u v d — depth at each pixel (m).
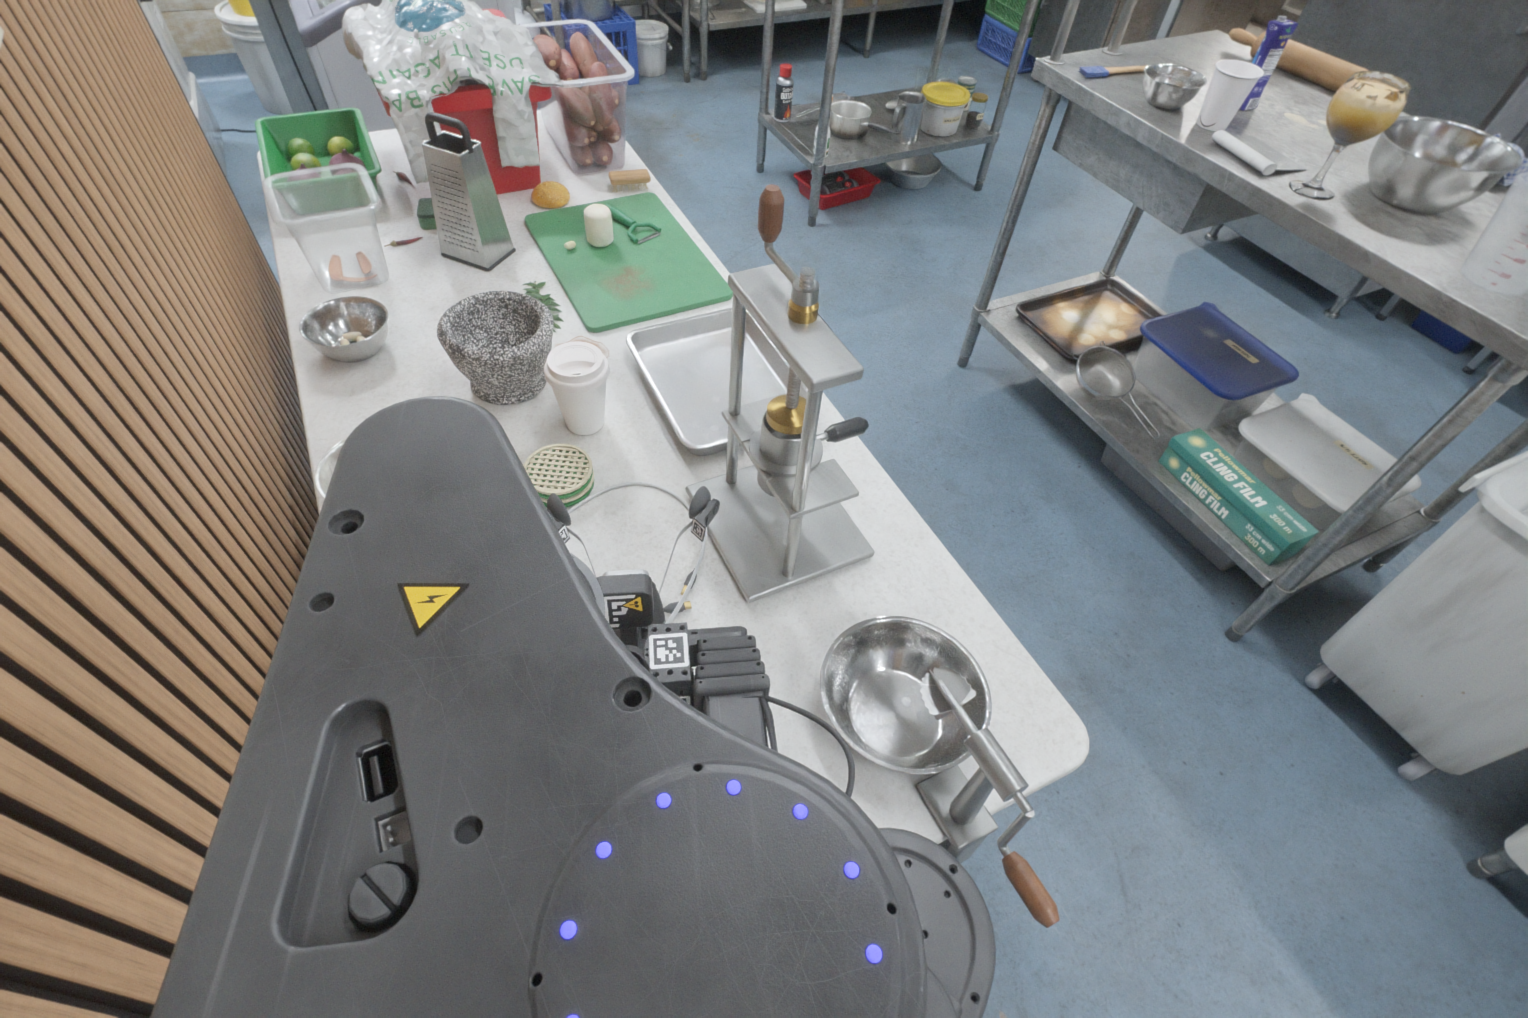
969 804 0.770
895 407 2.348
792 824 0.152
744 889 0.144
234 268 1.410
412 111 1.366
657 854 0.147
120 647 0.592
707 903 0.142
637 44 3.725
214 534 0.853
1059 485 2.173
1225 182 1.512
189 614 0.713
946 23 3.154
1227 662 1.828
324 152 1.657
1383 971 1.424
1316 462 1.824
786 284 0.833
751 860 0.148
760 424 0.979
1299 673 1.820
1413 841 1.581
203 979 0.133
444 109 1.400
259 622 0.894
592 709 0.168
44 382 0.598
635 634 0.698
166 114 1.299
